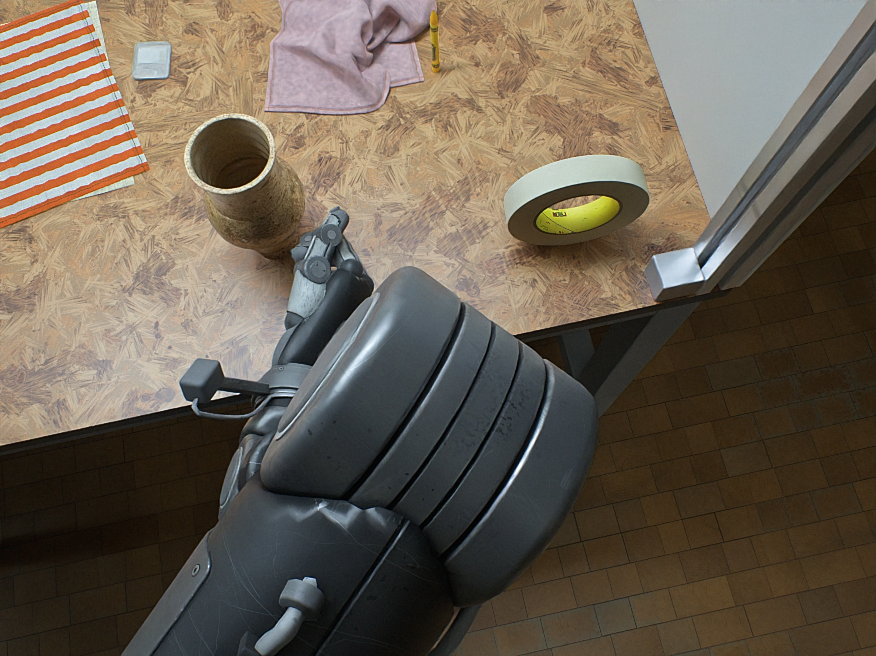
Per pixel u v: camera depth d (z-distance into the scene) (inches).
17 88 33.89
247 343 30.15
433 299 9.80
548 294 30.42
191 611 9.64
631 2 34.47
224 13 34.91
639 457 59.73
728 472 59.21
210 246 31.45
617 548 57.75
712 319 62.93
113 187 32.33
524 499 9.28
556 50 33.83
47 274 31.27
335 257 24.75
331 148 32.67
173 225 31.78
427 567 9.37
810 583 56.66
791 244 64.72
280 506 9.56
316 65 33.57
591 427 9.96
